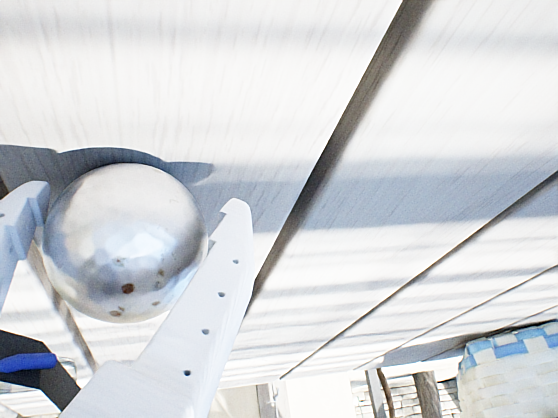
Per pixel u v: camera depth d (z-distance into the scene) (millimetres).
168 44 107
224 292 116
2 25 96
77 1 94
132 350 362
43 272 233
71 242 121
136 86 117
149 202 125
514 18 115
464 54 124
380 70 132
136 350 364
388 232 226
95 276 120
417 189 190
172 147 141
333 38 112
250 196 175
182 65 113
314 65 119
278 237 238
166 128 133
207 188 165
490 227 245
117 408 83
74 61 107
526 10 113
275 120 137
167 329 107
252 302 303
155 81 116
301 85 125
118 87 116
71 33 100
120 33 102
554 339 507
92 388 85
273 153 152
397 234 230
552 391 484
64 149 134
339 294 309
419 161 170
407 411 10489
